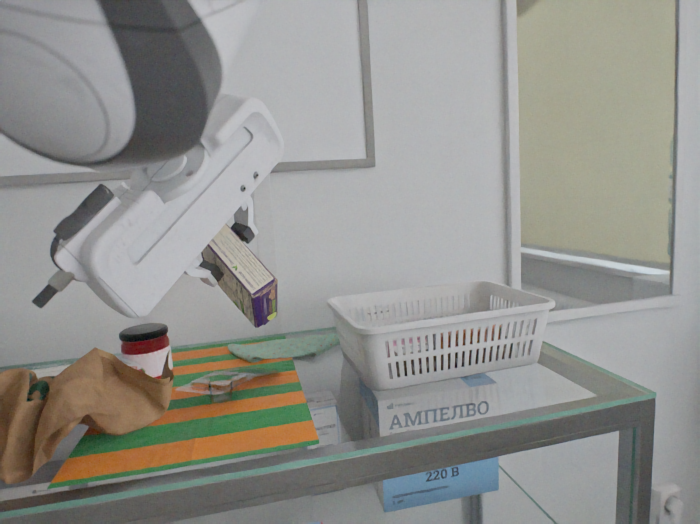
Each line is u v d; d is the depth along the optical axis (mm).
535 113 953
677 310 1113
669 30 1004
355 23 846
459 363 618
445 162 929
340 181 885
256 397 601
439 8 889
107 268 314
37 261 781
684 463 1180
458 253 960
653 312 1096
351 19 843
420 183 923
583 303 1035
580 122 979
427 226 937
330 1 831
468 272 970
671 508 1117
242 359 750
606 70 979
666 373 1128
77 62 141
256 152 402
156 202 332
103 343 821
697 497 1206
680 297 1110
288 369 694
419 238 936
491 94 935
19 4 130
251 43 809
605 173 1009
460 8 899
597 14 959
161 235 347
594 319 1058
